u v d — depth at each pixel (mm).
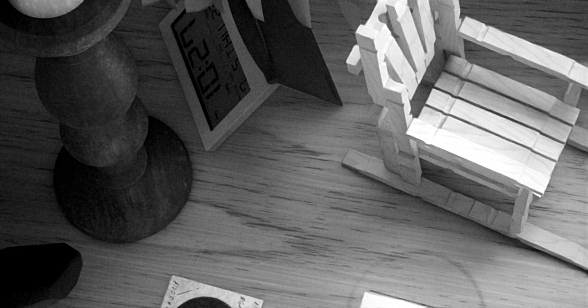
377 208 920
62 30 718
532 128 883
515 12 964
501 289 898
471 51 955
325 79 943
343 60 956
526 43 868
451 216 916
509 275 901
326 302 900
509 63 951
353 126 940
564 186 920
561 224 911
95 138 852
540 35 957
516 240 909
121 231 911
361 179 927
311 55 944
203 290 903
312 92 918
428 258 907
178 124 945
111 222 911
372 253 910
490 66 951
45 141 944
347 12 864
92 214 913
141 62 961
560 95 942
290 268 908
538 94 888
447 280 902
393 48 823
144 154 906
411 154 888
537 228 904
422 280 902
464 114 886
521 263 904
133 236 912
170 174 920
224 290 903
